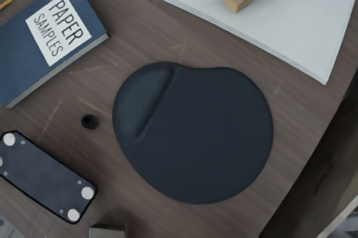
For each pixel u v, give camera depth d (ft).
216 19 1.572
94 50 1.590
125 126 1.478
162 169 1.492
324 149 2.662
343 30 1.560
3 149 1.311
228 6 1.567
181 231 1.471
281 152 1.507
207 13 1.576
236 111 1.518
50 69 1.501
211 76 1.542
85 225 1.482
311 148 1.506
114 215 1.486
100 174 1.512
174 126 1.515
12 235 4.344
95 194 1.405
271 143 1.501
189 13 1.605
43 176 1.354
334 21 1.561
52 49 1.514
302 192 2.534
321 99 1.535
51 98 1.564
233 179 1.479
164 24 1.599
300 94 1.540
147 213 1.485
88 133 1.538
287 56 1.540
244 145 1.497
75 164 1.520
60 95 1.565
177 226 1.474
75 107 1.555
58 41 1.518
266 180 1.492
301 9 1.572
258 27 1.562
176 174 1.487
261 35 1.556
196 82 1.540
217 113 1.519
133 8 1.615
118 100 1.531
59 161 1.367
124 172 1.511
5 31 1.537
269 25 1.562
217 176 1.482
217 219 1.474
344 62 1.557
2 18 1.634
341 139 2.413
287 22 1.563
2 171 1.311
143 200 1.493
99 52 1.588
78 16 1.533
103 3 1.624
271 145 1.512
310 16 1.566
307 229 1.997
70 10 1.539
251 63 1.565
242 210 1.477
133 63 1.577
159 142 1.508
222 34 1.587
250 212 1.475
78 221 1.390
